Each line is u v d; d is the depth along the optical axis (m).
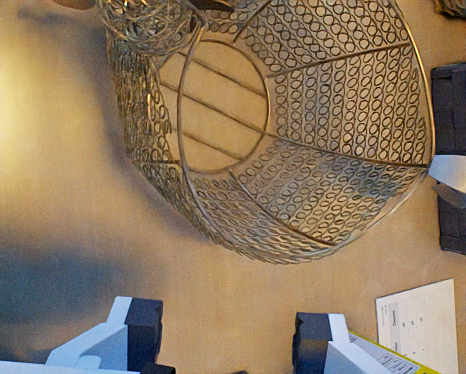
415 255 0.682
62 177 0.518
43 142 0.510
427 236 0.687
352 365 0.177
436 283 0.695
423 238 0.685
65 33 0.510
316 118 0.616
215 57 0.566
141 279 0.554
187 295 0.574
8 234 0.504
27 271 0.513
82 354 0.171
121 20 0.327
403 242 0.674
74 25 0.513
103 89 0.527
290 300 0.620
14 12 0.493
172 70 0.550
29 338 0.518
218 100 0.571
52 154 0.514
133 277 0.551
